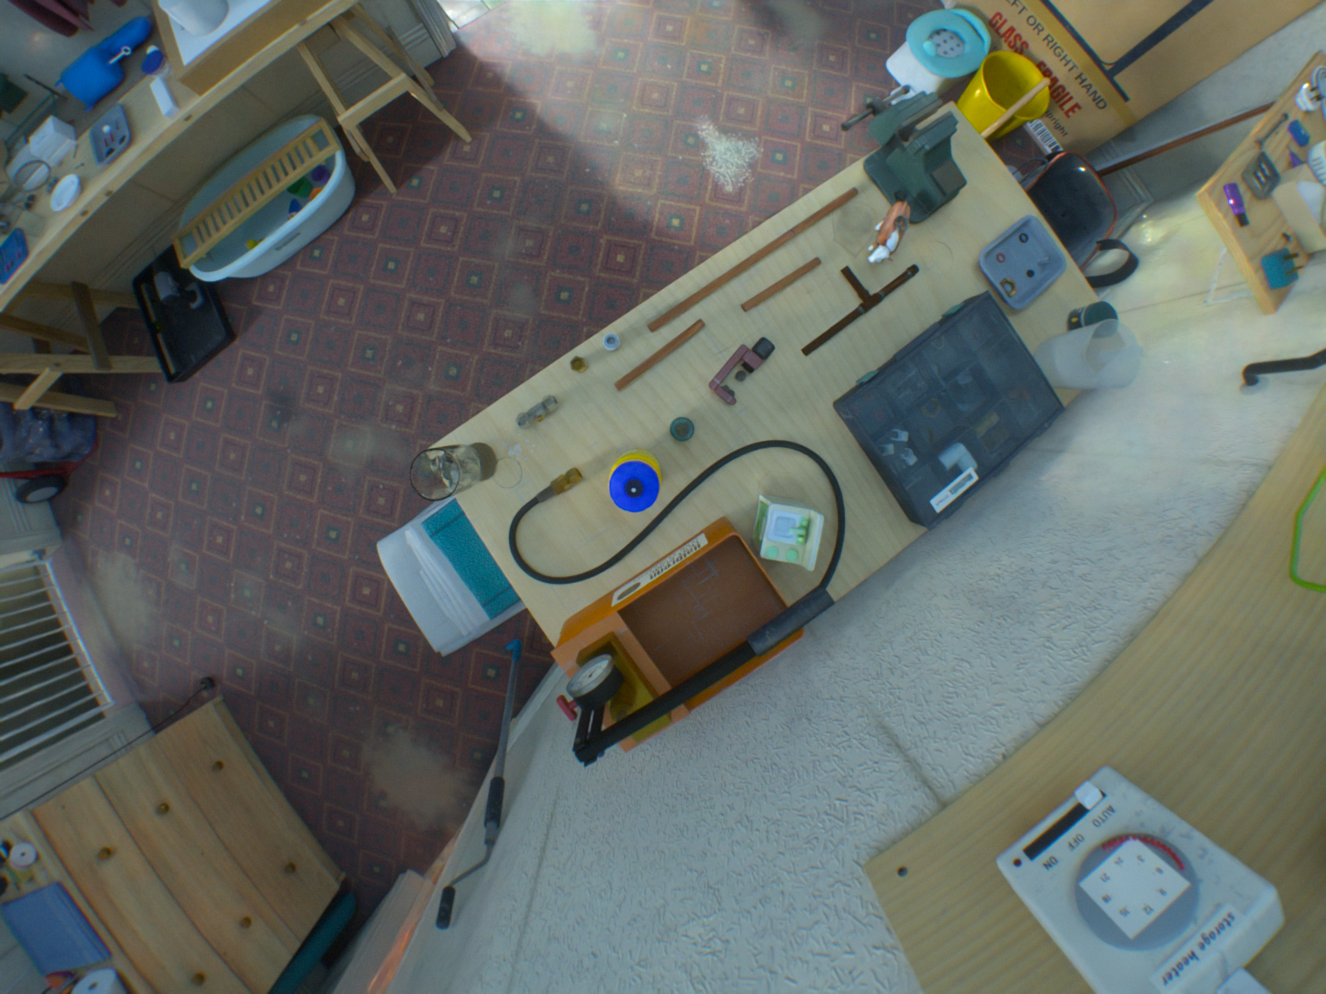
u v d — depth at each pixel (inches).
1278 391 18.15
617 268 66.63
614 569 30.94
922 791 15.51
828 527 31.04
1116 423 27.32
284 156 60.62
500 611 59.43
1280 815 6.49
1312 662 8.63
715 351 32.66
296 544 62.35
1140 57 47.57
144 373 65.94
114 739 52.05
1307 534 11.62
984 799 13.12
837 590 30.48
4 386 45.95
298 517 62.85
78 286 56.63
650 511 31.39
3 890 25.19
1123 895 6.86
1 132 36.59
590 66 70.84
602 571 30.55
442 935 24.94
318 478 63.54
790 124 69.09
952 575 26.65
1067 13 52.45
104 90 36.64
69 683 136.79
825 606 21.33
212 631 60.65
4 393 45.55
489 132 69.67
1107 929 6.48
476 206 68.17
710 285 32.64
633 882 18.82
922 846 12.94
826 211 33.21
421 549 60.99
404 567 60.72
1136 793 8.86
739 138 68.88
